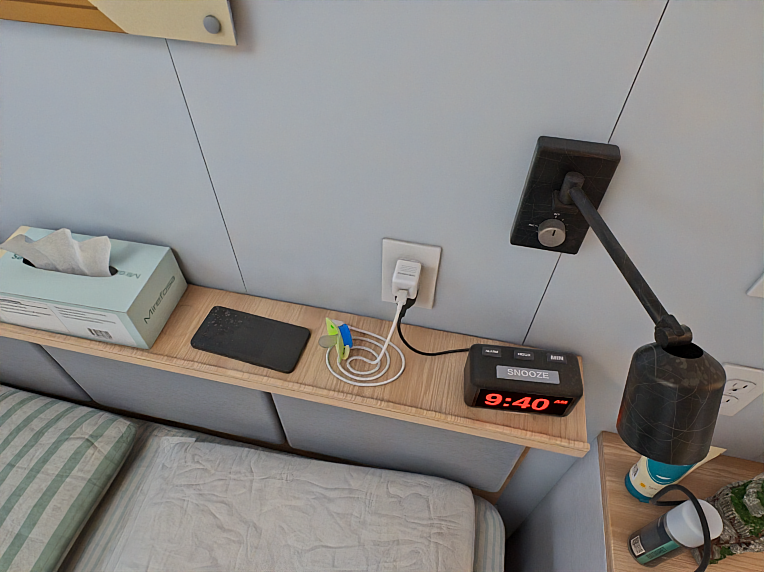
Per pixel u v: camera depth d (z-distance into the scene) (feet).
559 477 3.166
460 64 1.297
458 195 1.625
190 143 1.704
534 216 1.533
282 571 2.536
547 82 1.283
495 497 3.492
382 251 1.886
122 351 2.067
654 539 2.011
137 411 3.378
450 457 2.808
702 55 1.158
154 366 2.102
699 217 1.491
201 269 2.266
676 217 1.508
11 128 1.838
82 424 2.945
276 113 1.536
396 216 1.755
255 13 1.311
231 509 2.638
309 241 1.957
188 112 1.606
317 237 1.929
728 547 2.120
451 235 1.767
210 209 1.940
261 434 3.193
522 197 1.509
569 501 2.909
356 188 1.696
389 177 1.630
